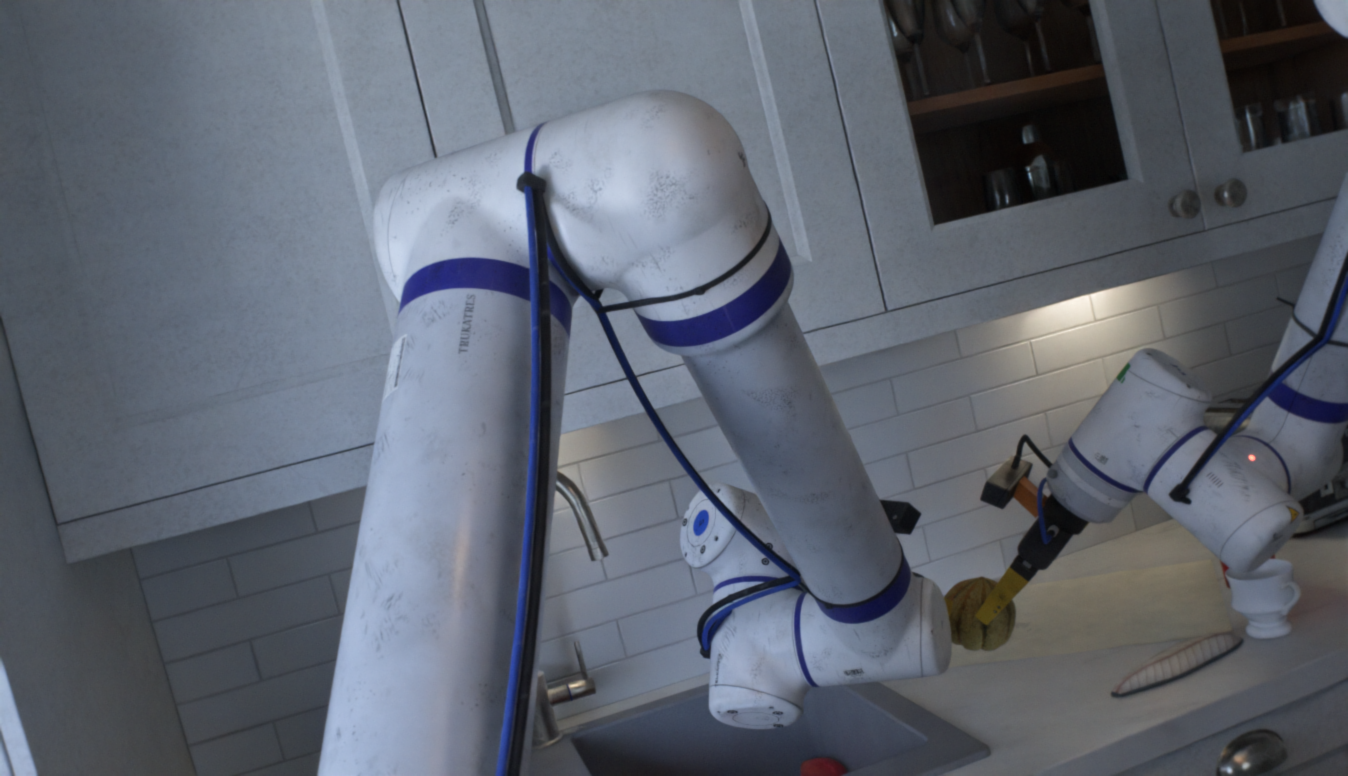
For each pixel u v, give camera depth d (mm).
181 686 1629
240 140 1327
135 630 1520
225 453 1321
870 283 1508
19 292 1264
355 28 1348
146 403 1307
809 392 975
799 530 1056
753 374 939
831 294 1495
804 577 1125
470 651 714
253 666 1653
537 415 728
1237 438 1303
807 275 1487
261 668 1656
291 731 1667
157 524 1307
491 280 841
